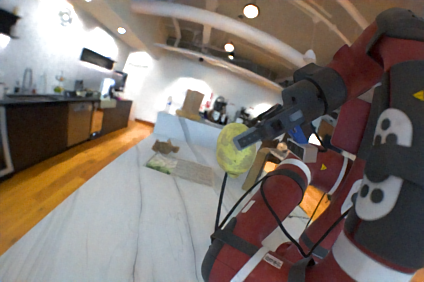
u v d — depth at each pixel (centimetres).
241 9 209.6
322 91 17.9
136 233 31.3
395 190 5.4
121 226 30.9
